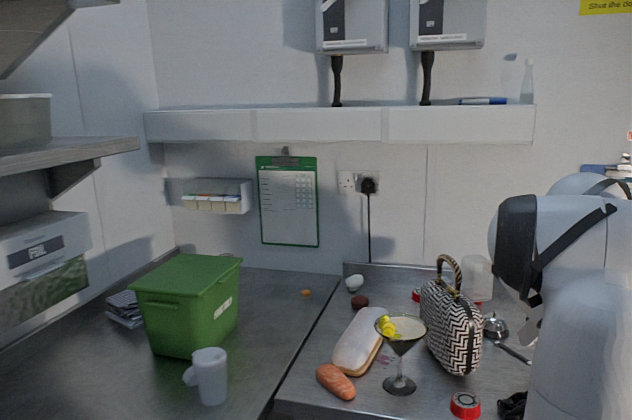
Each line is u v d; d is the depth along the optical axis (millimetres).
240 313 1371
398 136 1344
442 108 1290
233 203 1553
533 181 1364
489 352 1107
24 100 1132
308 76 1470
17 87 1111
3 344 1111
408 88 1392
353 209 1555
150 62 1600
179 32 1554
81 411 958
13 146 952
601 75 1236
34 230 908
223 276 1151
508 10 1257
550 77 1273
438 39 1225
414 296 1386
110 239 1453
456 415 892
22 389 1036
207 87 1582
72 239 1002
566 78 1263
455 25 1204
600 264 430
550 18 1233
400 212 1510
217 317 1160
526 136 1244
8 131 1072
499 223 483
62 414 950
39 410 964
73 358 1156
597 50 1223
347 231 1584
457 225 1468
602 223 435
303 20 1424
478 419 884
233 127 1488
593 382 388
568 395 404
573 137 1299
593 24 1209
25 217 1010
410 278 1507
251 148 1599
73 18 1261
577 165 1317
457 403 894
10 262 859
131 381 1056
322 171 1548
